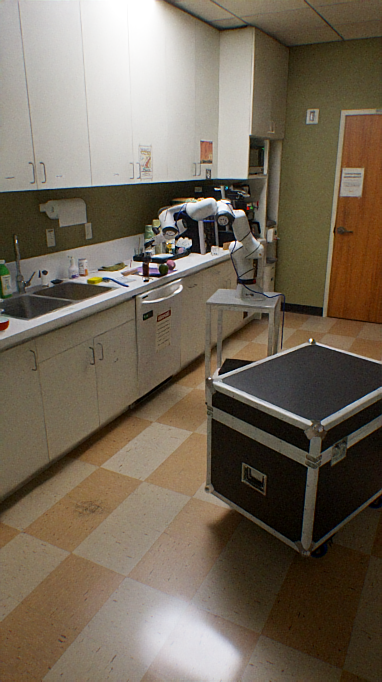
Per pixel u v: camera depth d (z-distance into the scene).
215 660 1.778
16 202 3.052
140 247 4.312
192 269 3.898
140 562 2.215
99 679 1.713
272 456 2.066
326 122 5.124
